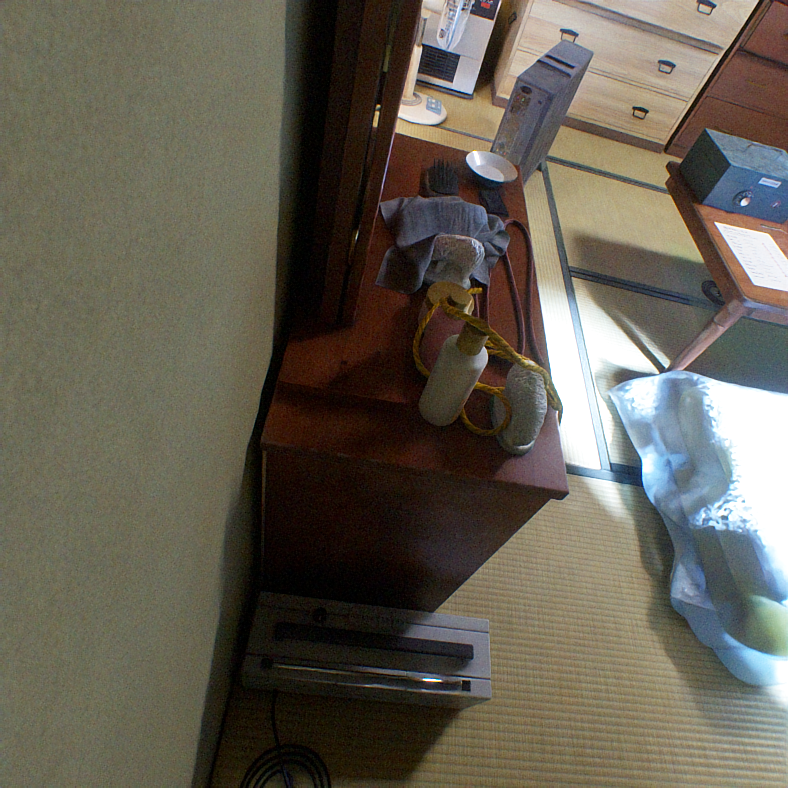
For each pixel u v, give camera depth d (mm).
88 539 196
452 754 967
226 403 412
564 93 1996
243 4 258
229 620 720
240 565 729
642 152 2911
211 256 289
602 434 1544
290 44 389
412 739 966
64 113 131
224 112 262
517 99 1880
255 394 562
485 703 1033
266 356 591
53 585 175
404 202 868
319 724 946
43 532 161
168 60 185
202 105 228
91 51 137
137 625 282
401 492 669
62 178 136
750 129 2830
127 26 153
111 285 175
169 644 370
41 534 160
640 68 2624
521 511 694
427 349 653
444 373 574
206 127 239
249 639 856
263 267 460
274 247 499
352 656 877
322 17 517
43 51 119
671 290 2114
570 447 1484
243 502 633
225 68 250
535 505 678
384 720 974
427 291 717
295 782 888
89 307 163
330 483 661
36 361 140
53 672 187
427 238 771
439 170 945
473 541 784
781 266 1587
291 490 683
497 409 669
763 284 1491
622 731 1062
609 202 2449
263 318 516
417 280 746
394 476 637
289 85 416
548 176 2472
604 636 1173
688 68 2612
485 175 1038
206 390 338
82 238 151
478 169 1046
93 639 221
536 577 1220
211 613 541
